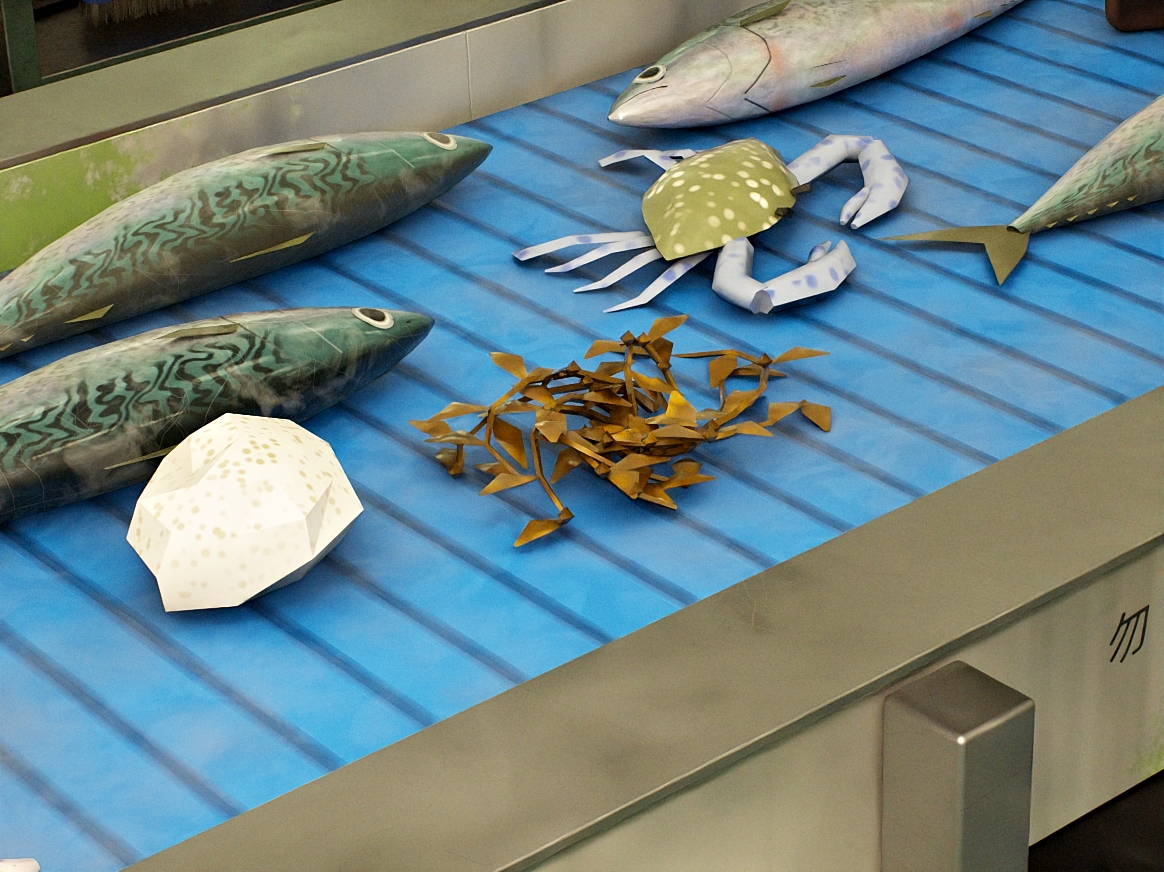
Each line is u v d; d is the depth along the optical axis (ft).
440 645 3.403
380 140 4.502
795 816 3.381
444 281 4.335
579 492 3.729
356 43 4.810
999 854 3.435
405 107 4.867
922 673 3.446
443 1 4.988
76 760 3.210
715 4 5.254
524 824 2.789
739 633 3.091
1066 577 3.173
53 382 3.739
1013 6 5.314
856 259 4.357
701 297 4.253
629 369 3.872
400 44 4.814
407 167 4.473
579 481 3.755
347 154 4.436
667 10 5.181
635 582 3.519
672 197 4.364
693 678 3.014
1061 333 4.103
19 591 3.549
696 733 2.921
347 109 4.788
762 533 3.617
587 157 4.761
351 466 3.814
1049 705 3.643
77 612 3.499
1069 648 3.629
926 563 3.210
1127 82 4.987
